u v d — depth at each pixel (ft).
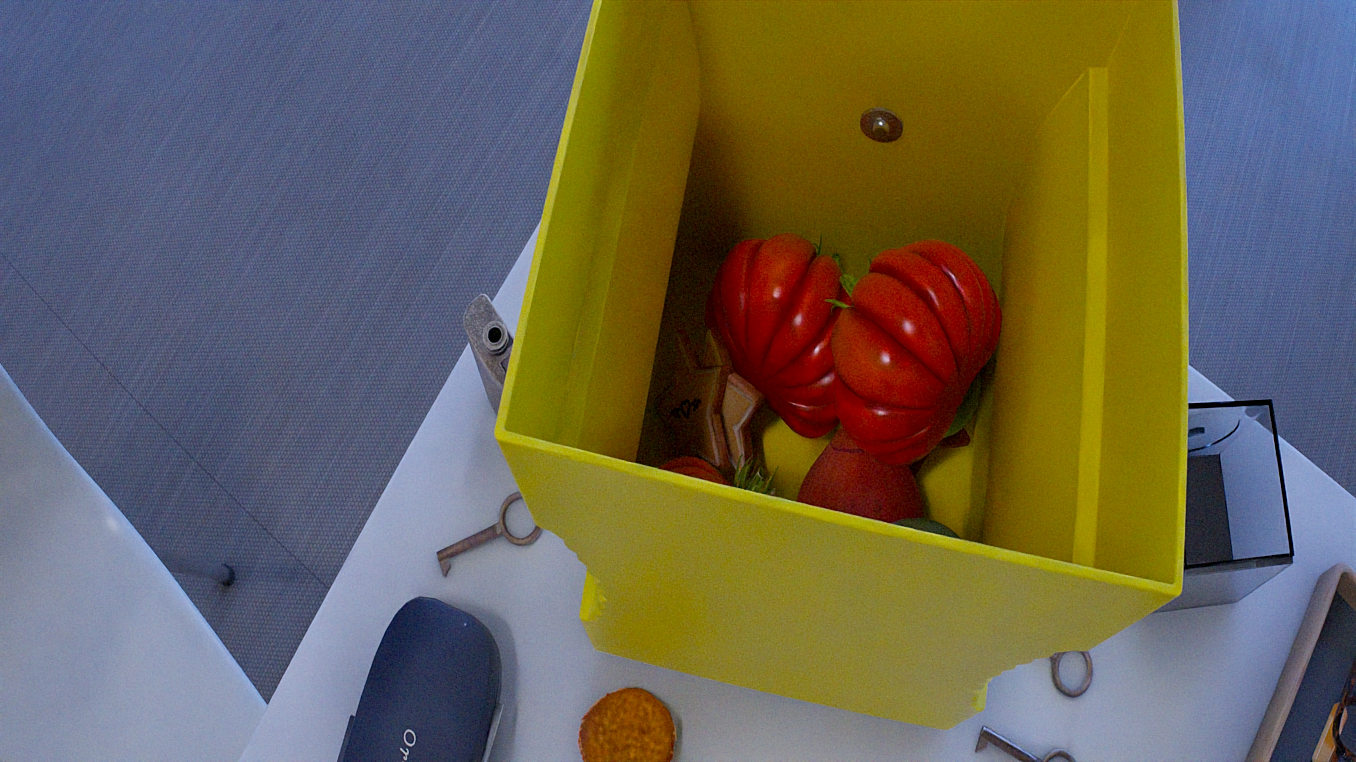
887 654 1.503
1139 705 1.972
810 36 1.654
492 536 2.054
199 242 5.009
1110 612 1.131
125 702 2.889
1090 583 1.060
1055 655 1.992
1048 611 1.172
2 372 2.569
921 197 1.913
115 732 2.863
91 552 2.974
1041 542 1.410
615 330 1.460
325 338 4.861
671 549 1.277
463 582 2.037
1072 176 1.541
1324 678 1.954
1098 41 1.504
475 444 2.122
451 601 2.026
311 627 2.004
